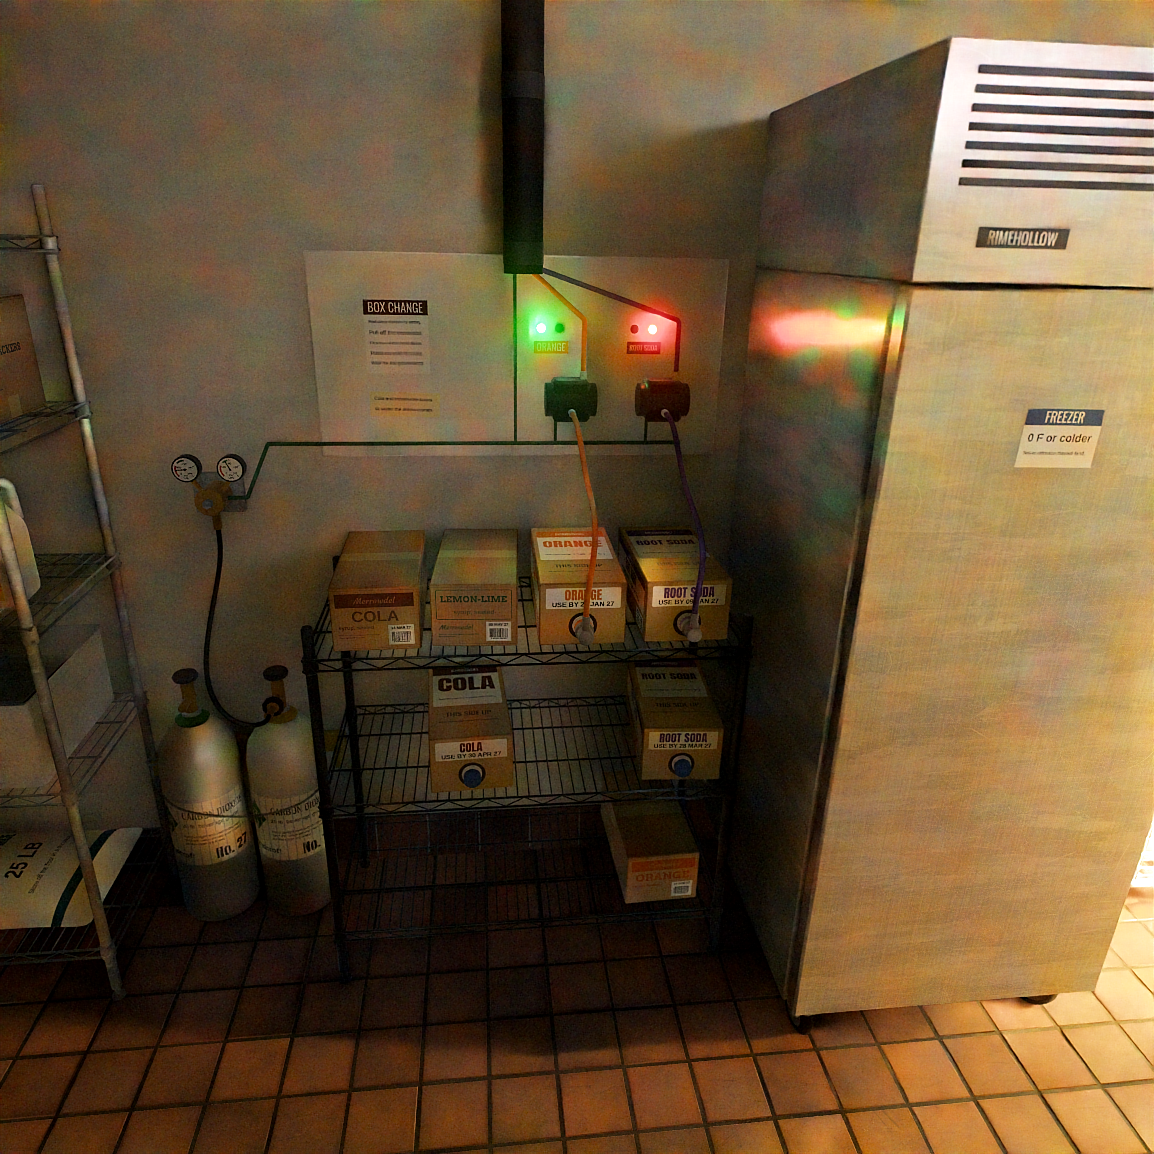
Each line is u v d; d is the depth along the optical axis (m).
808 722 1.734
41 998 2.079
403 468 2.139
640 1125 1.812
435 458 2.139
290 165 1.856
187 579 2.185
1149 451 1.442
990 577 1.501
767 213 1.908
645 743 2.012
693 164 1.947
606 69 1.855
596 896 2.444
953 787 1.673
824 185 1.594
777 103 1.919
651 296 2.031
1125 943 2.320
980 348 1.339
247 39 1.760
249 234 1.899
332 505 2.155
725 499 2.269
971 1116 1.847
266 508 2.138
